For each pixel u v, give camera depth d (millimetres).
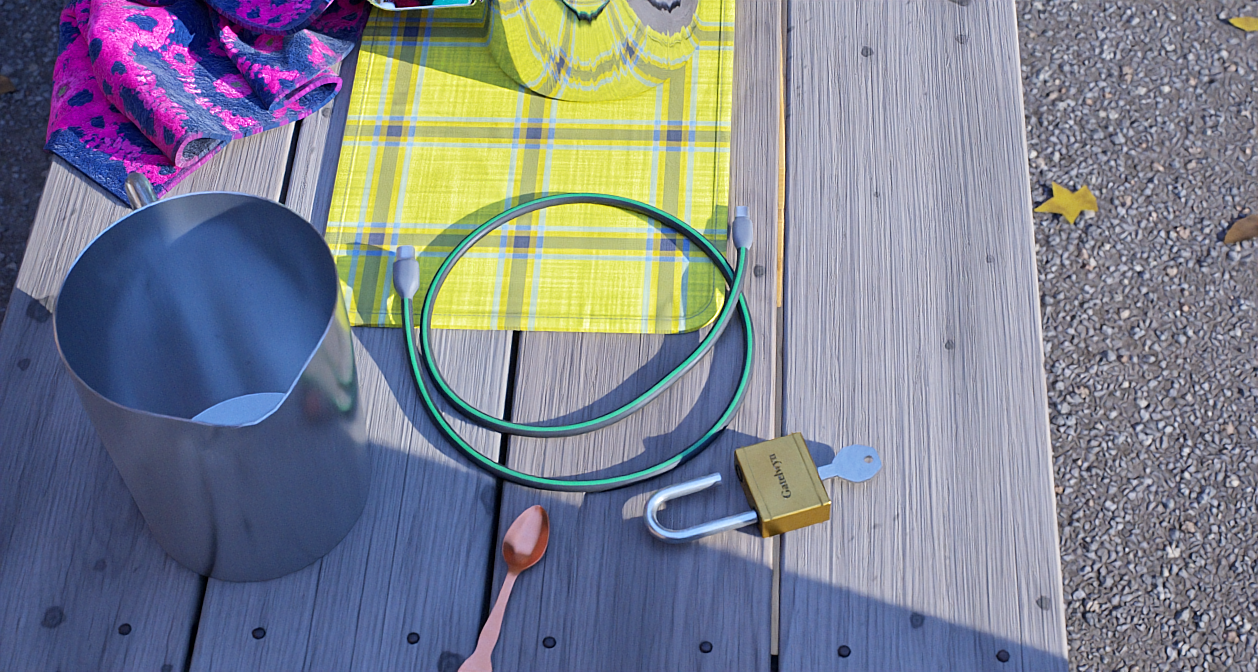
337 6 1328
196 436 959
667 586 1074
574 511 1103
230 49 1290
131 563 1093
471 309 1183
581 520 1100
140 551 1097
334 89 1287
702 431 1132
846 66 1294
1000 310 1175
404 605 1072
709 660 1047
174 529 1046
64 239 1230
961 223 1214
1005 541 1083
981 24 1312
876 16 1320
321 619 1069
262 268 1073
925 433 1126
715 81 1284
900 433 1126
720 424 1126
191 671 1054
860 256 1202
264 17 1285
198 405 1143
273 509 1028
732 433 1130
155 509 1037
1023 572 1072
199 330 1104
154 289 1067
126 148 1267
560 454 1126
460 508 1107
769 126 1265
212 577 1083
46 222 1238
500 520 1103
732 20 1316
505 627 1063
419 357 1168
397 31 1320
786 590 1070
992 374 1148
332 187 1247
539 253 1206
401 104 1281
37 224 1237
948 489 1104
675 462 1113
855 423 1131
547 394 1150
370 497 1113
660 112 1270
